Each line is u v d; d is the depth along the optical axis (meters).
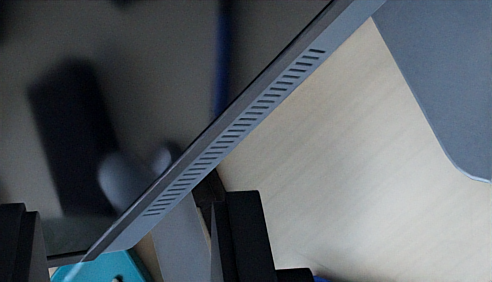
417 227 0.459
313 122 0.499
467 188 0.441
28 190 0.329
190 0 0.275
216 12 0.290
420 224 0.458
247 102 0.365
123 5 0.257
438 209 0.451
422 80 0.444
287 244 0.512
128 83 0.299
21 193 0.328
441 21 0.437
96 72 0.281
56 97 0.281
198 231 0.498
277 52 0.342
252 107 0.381
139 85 0.305
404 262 0.464
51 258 0.400
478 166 0.426
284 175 0.513
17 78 0.260
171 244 0.499
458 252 0.445
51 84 0.273
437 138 0.440
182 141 0.367
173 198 0.427
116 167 0.354
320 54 0.370
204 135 0.372
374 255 0.475
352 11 0.350
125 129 0.328
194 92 0.333
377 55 0.472
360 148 0.480
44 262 0.123
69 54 0.264
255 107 0.383
